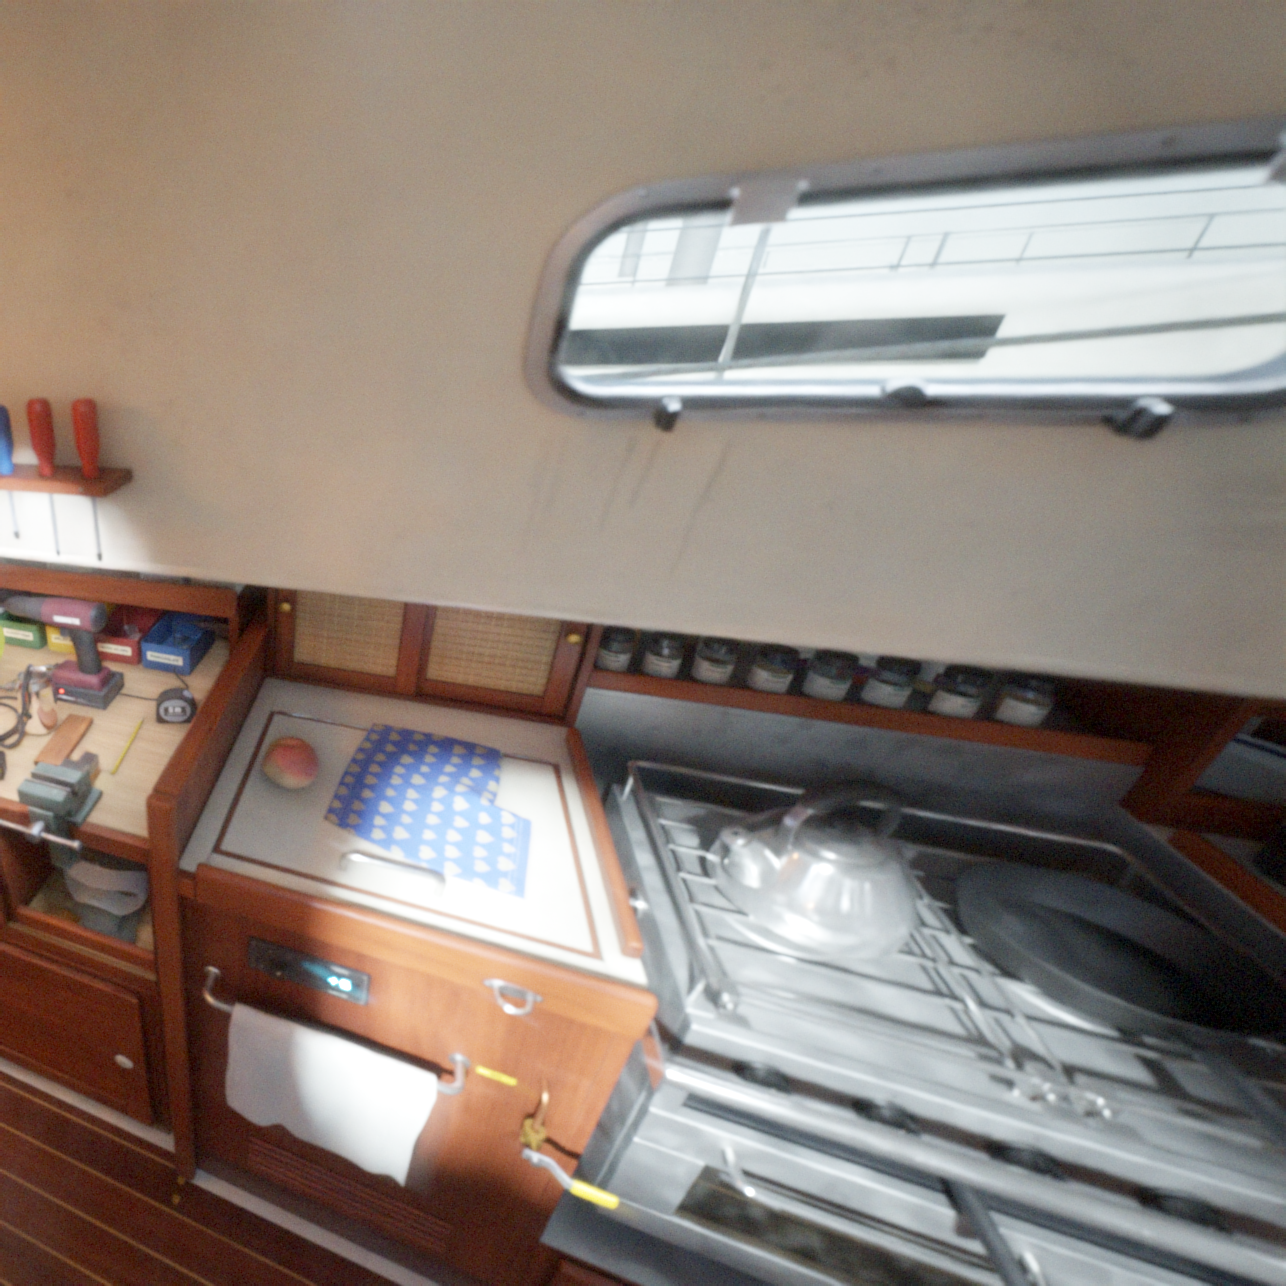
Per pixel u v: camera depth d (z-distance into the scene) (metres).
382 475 0.676
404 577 0.743
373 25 0.466
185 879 0.823
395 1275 1.060
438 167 0.502
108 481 0.733
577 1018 0.670
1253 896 0.707
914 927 0.720
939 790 0.921
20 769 1.066
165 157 0.567
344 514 0.721
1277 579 0.472
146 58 0.527
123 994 1.065
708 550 0.603
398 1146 0.835
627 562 0.638
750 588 0.611
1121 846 0.836
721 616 0.637
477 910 0.759
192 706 1.137
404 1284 1.050
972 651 0.574
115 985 1.081
